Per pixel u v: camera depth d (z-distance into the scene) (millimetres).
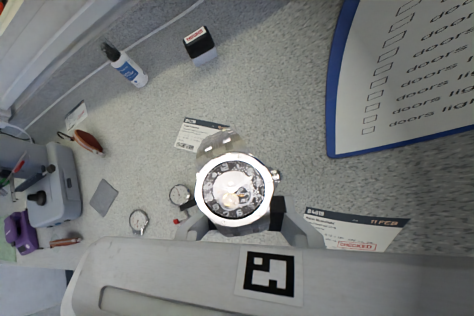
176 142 421
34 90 647
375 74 210
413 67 200
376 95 210
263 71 282
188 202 405
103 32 423
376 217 214
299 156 267
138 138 487
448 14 195
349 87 220
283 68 263
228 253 94
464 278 50
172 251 113
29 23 385
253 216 98
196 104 380
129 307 109
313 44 240
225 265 92
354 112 218
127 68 396
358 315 53
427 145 197
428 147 197
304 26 245
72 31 405
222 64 328
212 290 88
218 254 97
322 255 68
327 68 233
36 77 585
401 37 204
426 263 54
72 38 427
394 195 207
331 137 234
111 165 552
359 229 224
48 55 476
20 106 719
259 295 75
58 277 1928
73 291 125
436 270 52
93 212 611
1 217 1077
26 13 356
